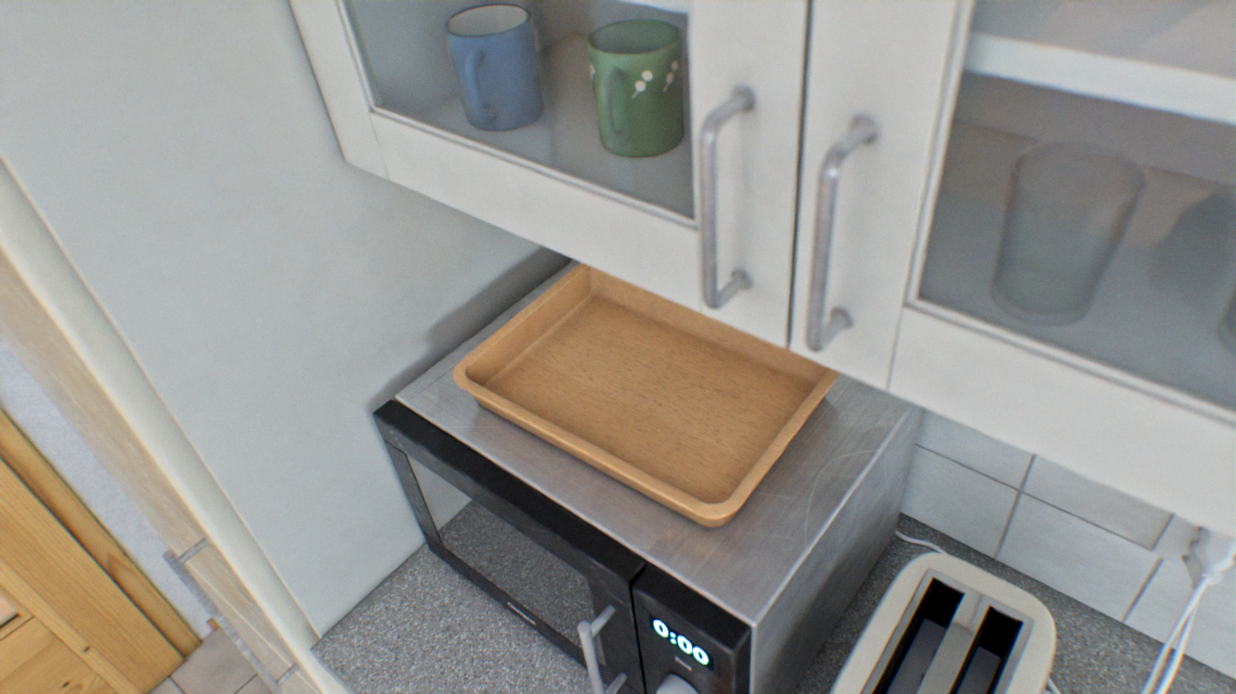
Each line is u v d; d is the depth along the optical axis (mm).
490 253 1028
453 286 998
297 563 965
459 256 987
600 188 590
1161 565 888
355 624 1054
